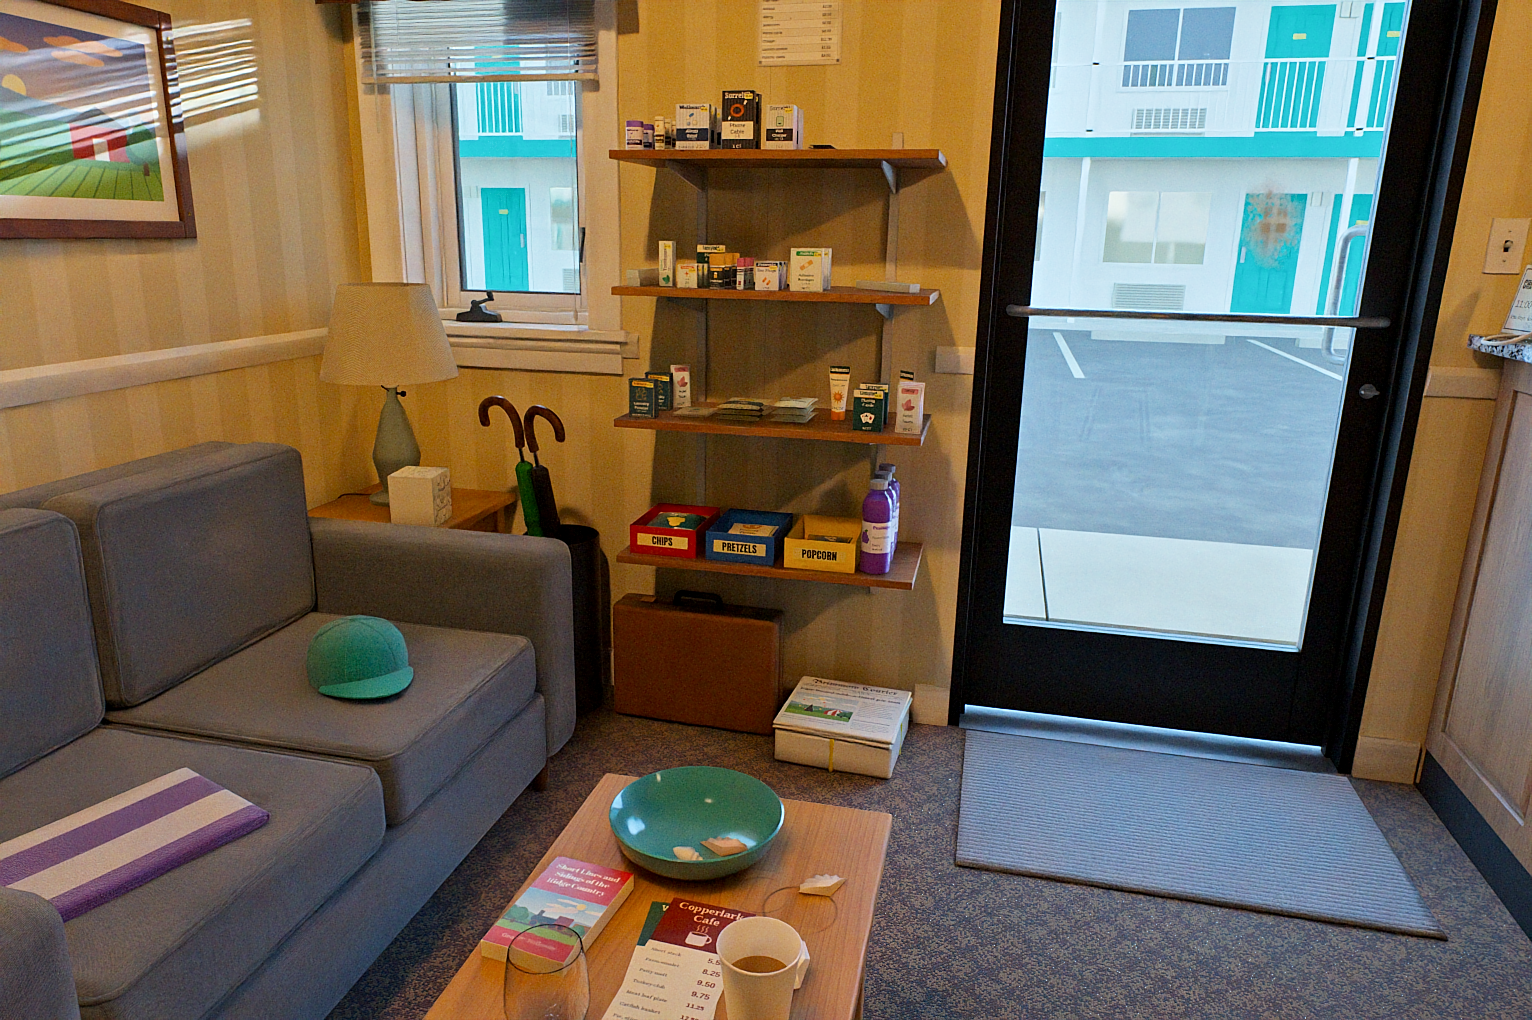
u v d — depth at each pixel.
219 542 1.930
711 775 1.505
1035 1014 1.697
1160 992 1.752
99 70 1.921
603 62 2.464
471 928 1.882
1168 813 2.291
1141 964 1.818
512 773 2.059
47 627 1.586
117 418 2.037
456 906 1.942
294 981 1.423
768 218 2.479
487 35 2.472
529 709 2.125
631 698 2.679
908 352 2.479
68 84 1.860
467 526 2.626
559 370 2.694
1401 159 2.228
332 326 2.500
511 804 2.289
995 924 1.917
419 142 2.732
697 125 2.179
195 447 2.119
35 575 1.559
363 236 2.746
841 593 2.676
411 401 2.837
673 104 2.465
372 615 2.243
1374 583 2.358
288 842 1.411
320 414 2.652
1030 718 2.730
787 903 1.292
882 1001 1.720
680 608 2.602
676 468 2.699
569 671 2.270
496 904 1.950
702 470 2.669
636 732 2.627
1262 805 2.327
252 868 1.351
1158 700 2.655
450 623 2.200
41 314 1.858
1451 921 1.948
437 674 1.935
